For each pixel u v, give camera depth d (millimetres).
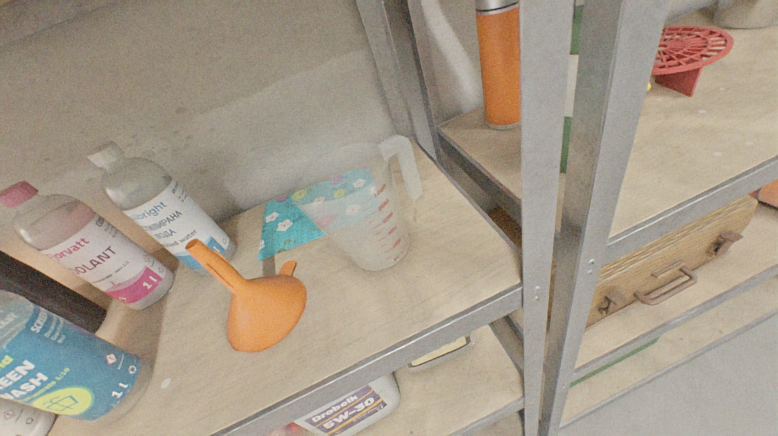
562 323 494
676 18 748
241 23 511
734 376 994
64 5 415
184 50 507
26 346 316
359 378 372
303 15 531
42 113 495
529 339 460
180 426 368
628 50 219
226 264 385
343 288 447
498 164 546
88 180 570
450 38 632
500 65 532
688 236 620
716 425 928
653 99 553
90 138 534
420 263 440
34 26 417
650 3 203
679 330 1021
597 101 251
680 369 1045
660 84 577
